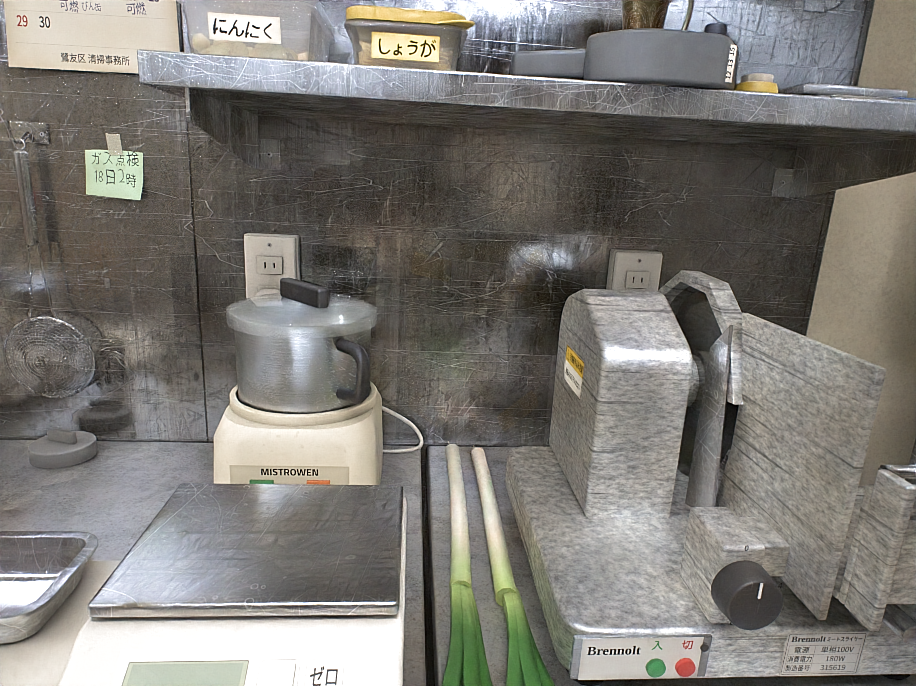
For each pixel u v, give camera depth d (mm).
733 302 617
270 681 417
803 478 488
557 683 522
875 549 425
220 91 595
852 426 436
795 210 926
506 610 587
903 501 403
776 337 529
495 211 892
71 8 780
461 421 976
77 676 412
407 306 920
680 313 727
